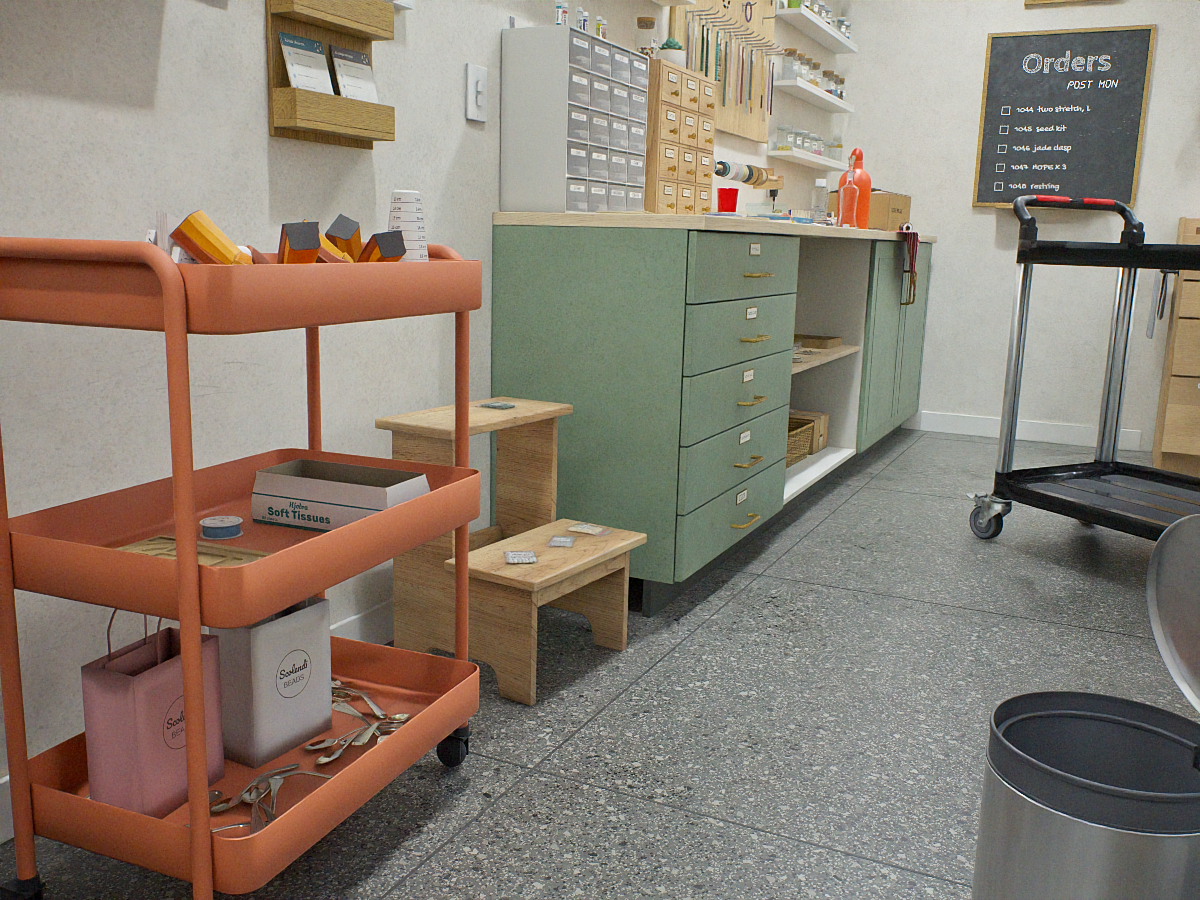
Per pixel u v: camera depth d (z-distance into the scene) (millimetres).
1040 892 995
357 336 2092
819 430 3901
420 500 1450
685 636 2359
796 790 1706
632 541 2187
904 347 4559
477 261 1532
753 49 3842
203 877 1182
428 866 1474
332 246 1404
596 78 2556
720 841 1555
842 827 1601
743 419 2692
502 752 1805
